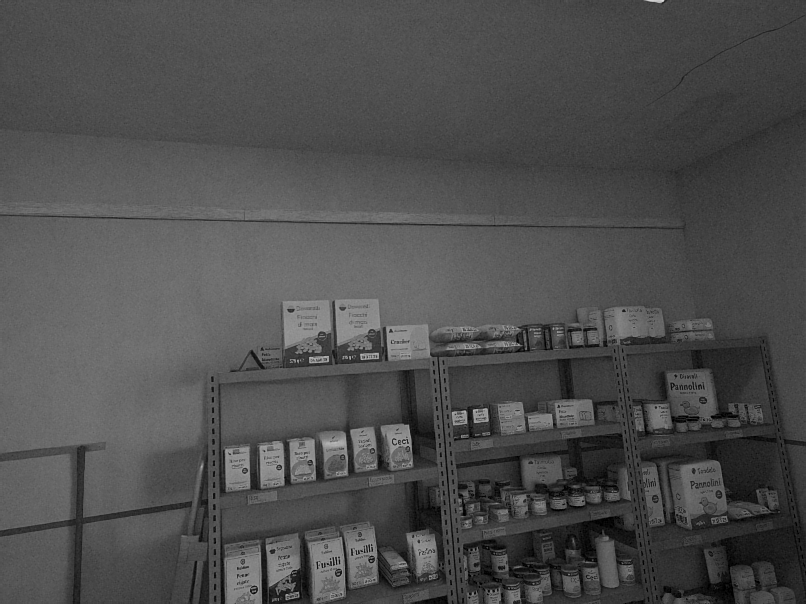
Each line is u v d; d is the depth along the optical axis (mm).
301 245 2654
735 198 3082
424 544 2226
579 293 3118
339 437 2193
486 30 1867
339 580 2096
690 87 2391
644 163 3289
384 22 1785
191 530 1893
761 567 2816
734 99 2544
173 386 2384
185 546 1881
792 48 2155
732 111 2670
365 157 2830
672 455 3147
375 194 2817
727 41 2063
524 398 2908
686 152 3164
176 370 2397
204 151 2577
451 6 1732
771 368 2911
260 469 2043
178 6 1652
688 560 3072
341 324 2218
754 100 2573
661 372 3212
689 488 2643
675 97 2472
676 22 1916
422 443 2528
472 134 2686
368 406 2638
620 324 2677
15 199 2308
